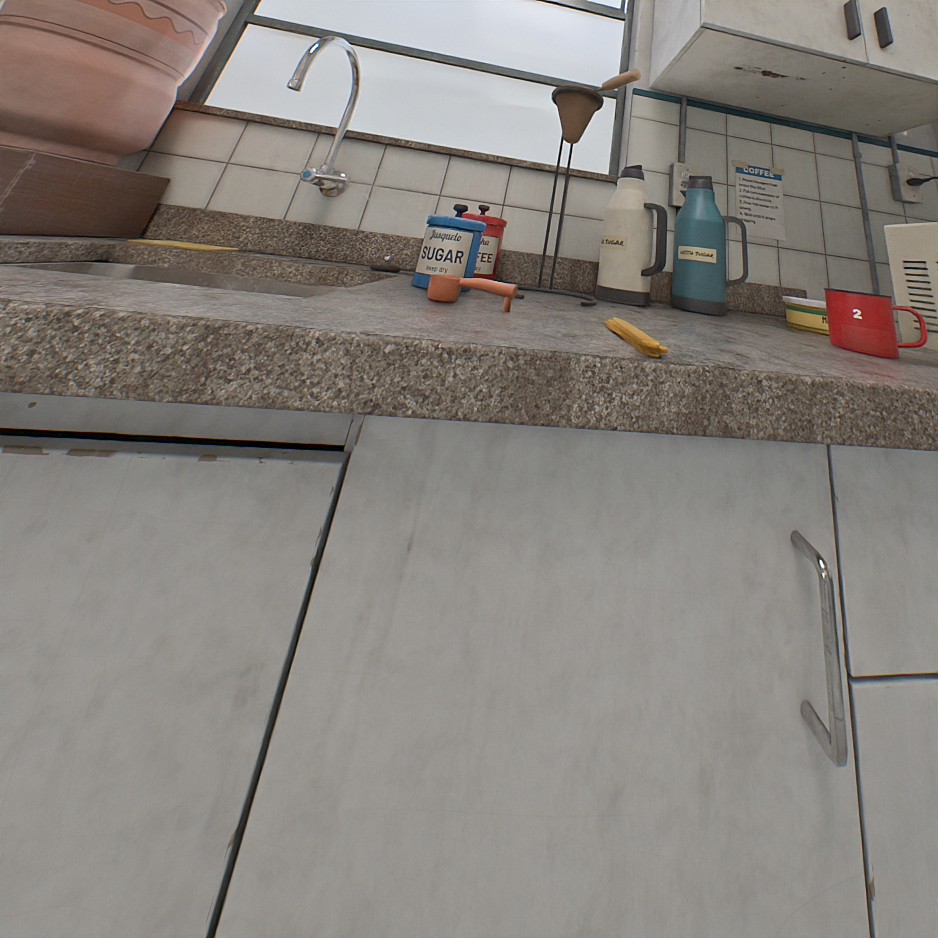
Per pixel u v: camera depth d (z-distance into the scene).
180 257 0.587
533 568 0.260
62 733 0.199
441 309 0.383
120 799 0.196
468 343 0.269
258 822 0.202
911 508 0.324
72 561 0.218
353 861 0.204
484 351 0.266
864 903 0.239
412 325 0.298
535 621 0.251
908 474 0.332
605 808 0.230
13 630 0.206
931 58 0.812
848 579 0.296
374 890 0.203
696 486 0.296
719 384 0.291
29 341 0.220
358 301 0.366
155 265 0.577
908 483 0.330
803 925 0.231
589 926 0.214
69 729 0.200
